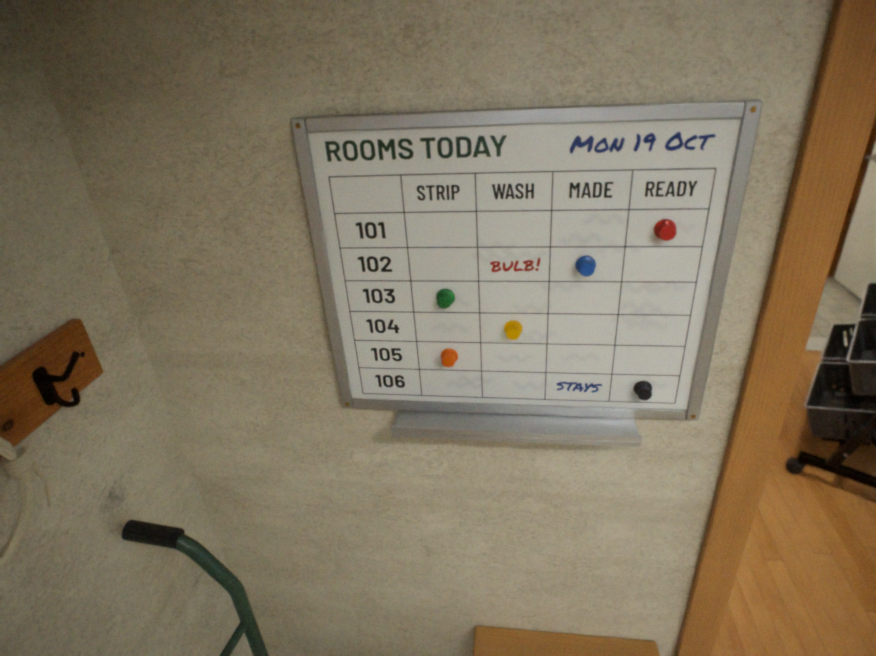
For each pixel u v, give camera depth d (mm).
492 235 776
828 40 613
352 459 1034
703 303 784
